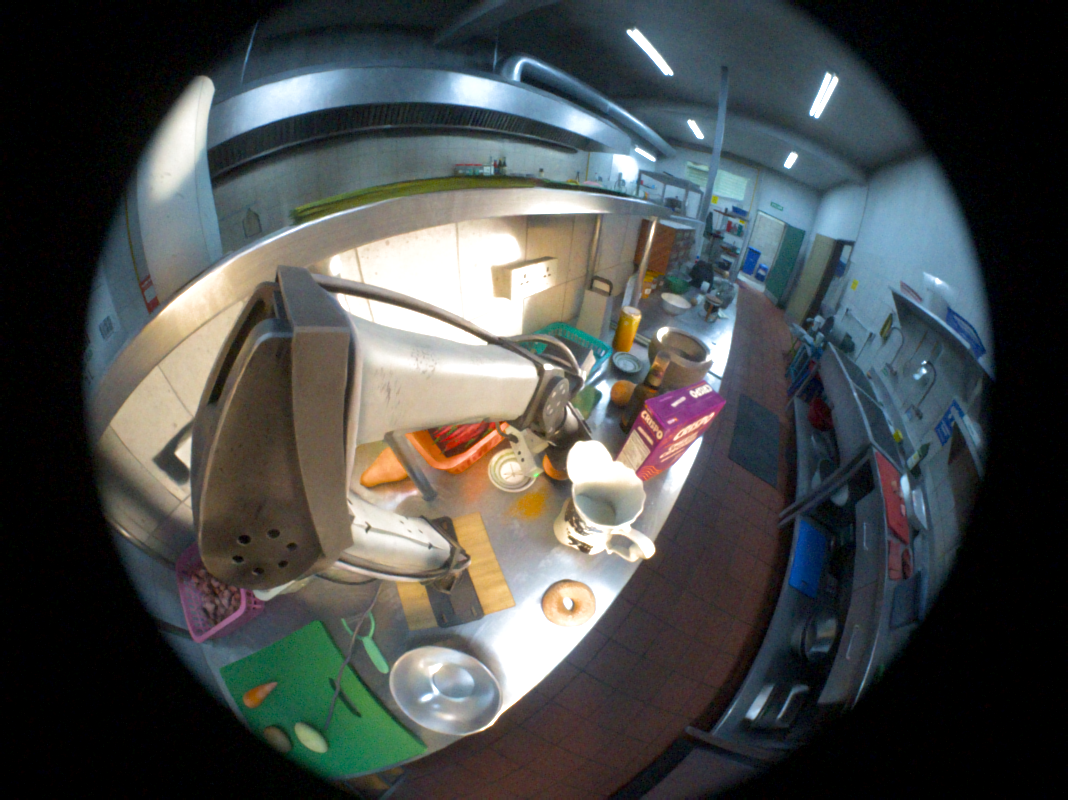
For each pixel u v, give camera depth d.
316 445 0.063
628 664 0.630
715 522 1.154
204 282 0.063
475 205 0.212
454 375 0.137
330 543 0.077
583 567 0.365
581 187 0.383
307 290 0.070
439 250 0.446
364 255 0.339
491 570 0.342
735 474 1.389
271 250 0.100
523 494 0.465
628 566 0.363
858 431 0.671
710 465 1.452
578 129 2.000
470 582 0.315
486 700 0.166
